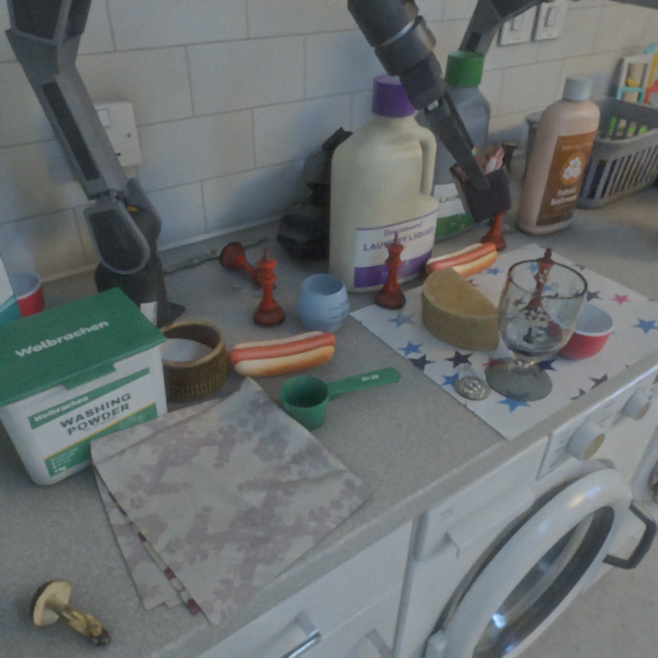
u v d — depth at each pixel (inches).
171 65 32.52
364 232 31.29
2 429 24.45
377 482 22.61
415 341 30.04
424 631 33.15
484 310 28.39
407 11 22.34
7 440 23.96
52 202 32.39
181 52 32.49
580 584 43.50
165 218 36.84
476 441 24.49
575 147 37.04
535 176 38.34
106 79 30.94
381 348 29.58
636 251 38.87
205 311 31.95
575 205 40.43
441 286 30.51
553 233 40.81
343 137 39.26
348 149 29.81
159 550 19.82
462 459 23.66
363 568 24.36
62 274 34.59
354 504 21.54
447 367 28.37
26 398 19.32
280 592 19.64
